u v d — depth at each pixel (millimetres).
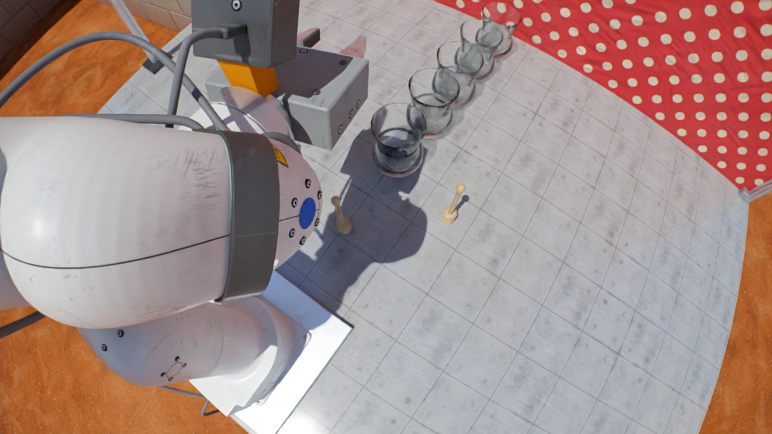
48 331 1130
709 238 512
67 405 1018
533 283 487
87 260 76
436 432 413
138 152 94
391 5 708
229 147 128
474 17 696
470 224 520
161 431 1026
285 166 165
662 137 593
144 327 190
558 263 498
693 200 541
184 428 1040
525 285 486
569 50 619
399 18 690
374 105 599
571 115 601
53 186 71
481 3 653
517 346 455
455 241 510
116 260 84
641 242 510
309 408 423
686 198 542
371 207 529
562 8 550
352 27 678
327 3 713
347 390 433
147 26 1855
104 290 82
